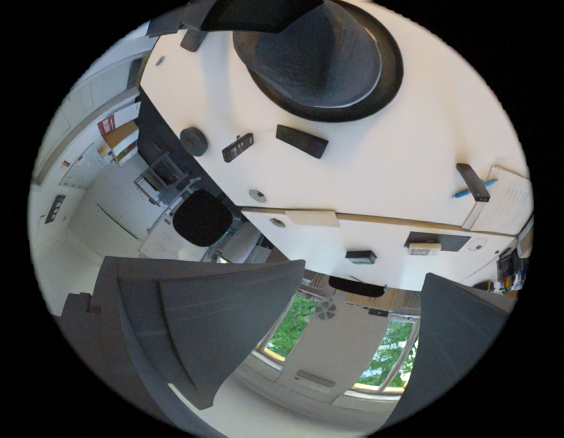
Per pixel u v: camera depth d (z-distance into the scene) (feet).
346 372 3.808
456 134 0.254
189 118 0.995
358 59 0.166
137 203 9.251
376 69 0.217
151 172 5.338
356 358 4.340
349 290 3.104
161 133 4.891
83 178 2.994
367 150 0.709
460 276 0.898
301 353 5.805
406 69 0.175
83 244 4.177
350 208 1.212
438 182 0.549
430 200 0.682
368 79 0.259
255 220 2.378
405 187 0.750
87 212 4.682
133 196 8.805
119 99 1.689
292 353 6.394
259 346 7.380
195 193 3.241
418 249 0.972
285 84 0.311
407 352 3.208
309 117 0.663
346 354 4.805
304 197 1.383
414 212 0.851
